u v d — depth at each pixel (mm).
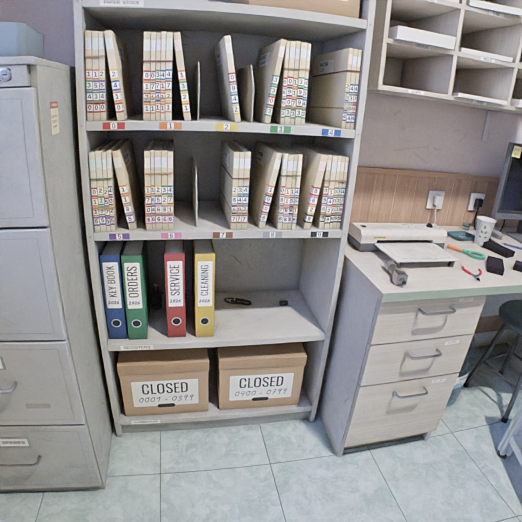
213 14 963
